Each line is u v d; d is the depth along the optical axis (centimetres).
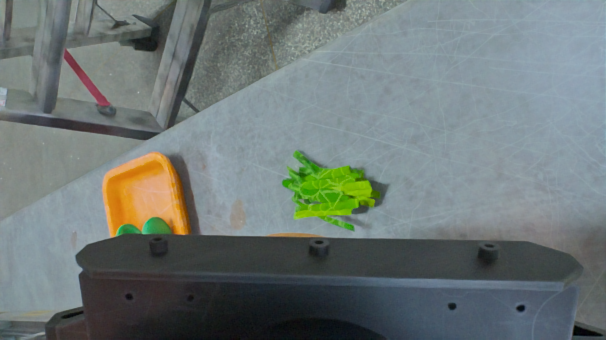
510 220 23.7
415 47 26.1
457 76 24.7
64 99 113.2
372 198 29.2
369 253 11.7
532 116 22.4
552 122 21.9
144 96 179.9
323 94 30.9
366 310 11.9
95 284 12.3
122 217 50.7
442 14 24.8
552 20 21.4
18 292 82.5
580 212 21.5
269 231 36.0
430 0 25.2
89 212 58.0
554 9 21.2
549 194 22.3
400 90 27.0
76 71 124.1
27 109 105.3
